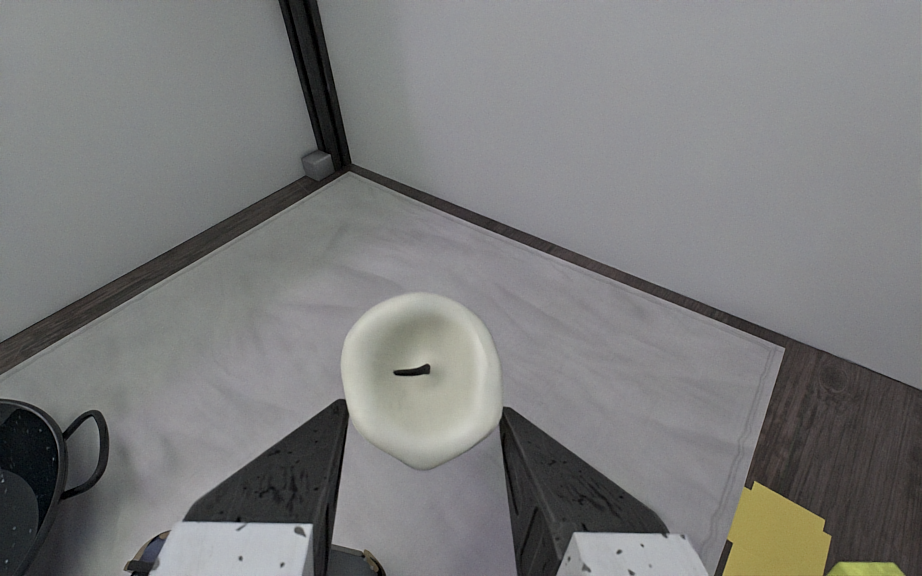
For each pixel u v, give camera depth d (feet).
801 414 1.098
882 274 1.039
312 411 1.174
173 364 1.309
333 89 1.867
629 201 1.333
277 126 1.847
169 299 1.508
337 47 1.736
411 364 0.421
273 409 1.185
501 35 1.291
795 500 0.960
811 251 1.104
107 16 1.299
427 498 1.001
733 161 1.100
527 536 0.370
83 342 1.391
